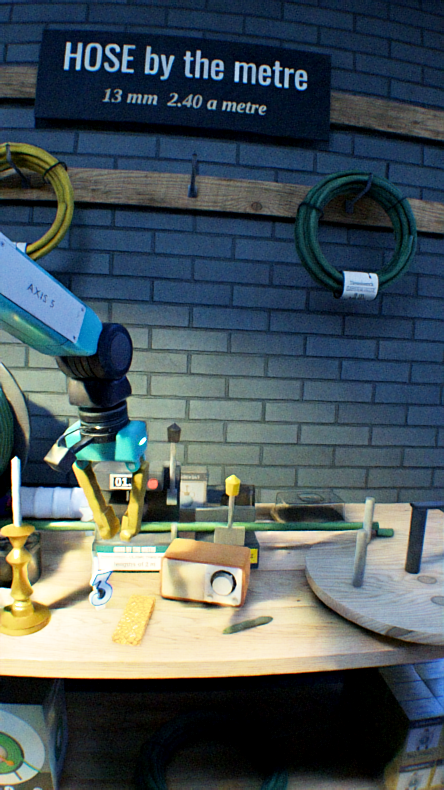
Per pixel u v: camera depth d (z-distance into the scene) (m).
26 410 0.950
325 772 1.003
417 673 1.023
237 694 1.280
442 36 1.208
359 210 1.213
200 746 1.078
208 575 0.742
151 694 1.259
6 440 0.902
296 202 1.191
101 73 1.086
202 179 1.156
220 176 1.182
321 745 1.091
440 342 1.305
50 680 0.914
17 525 0.648
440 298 1.291
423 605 0.684
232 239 1.203
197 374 1.230
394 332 1.285
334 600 0.701
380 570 0.802
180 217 1.181
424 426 1.327
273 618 0.724
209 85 1.121
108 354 0.520
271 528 0.919
